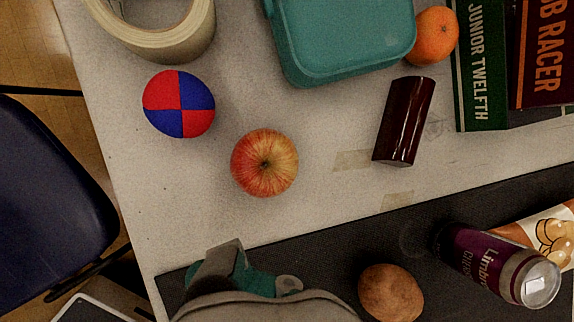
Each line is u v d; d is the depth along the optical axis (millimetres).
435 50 268
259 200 293
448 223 335
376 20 217
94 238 506
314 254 315
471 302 388
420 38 266
